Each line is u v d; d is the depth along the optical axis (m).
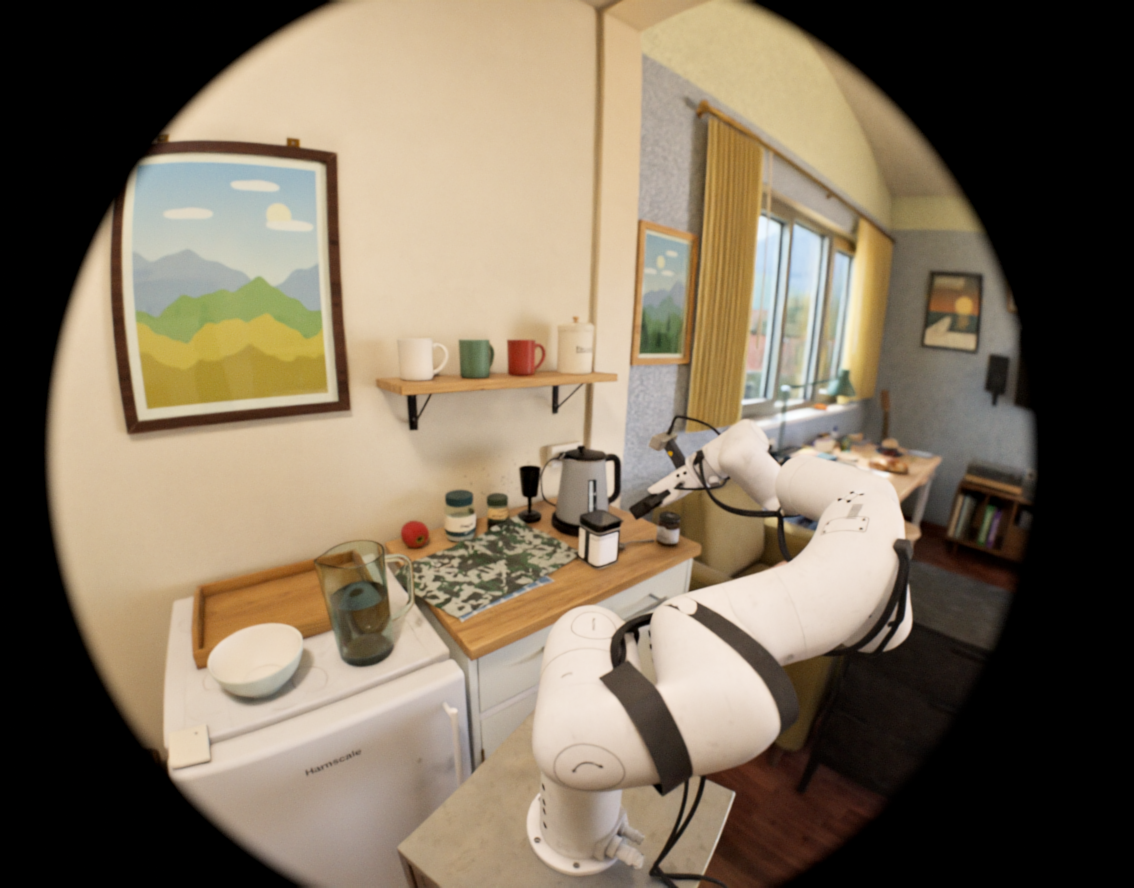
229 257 0.805
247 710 0.606
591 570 1.020
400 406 1.105
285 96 0.785
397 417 1.107
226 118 0.731
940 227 2.764
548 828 0.447
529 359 1.154
